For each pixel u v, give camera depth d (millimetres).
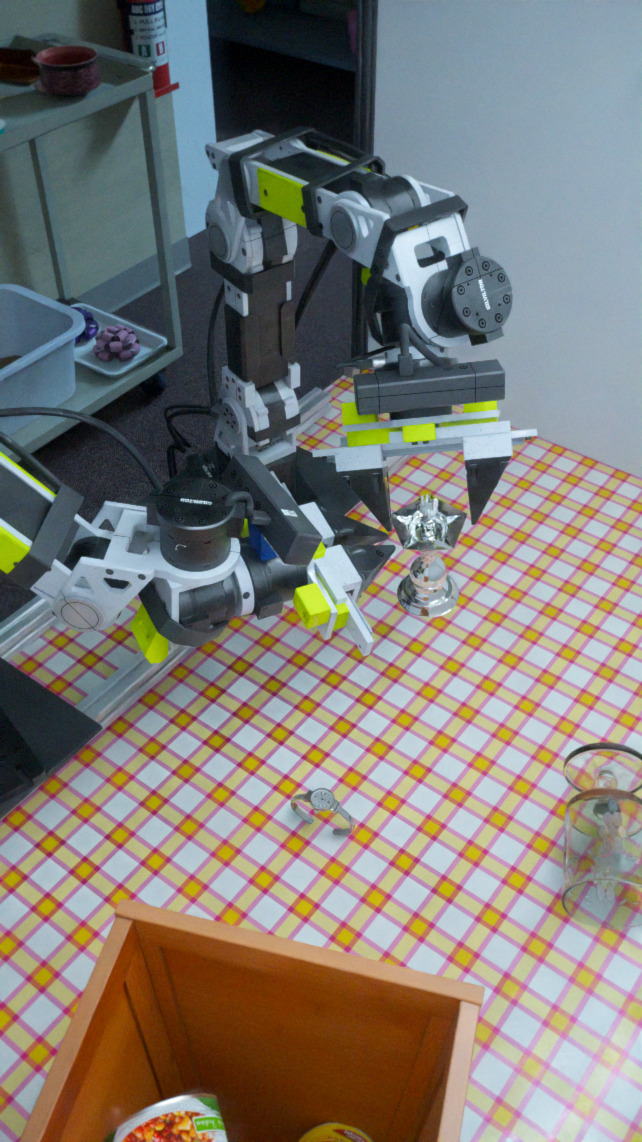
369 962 647
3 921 997
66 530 868
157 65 2880
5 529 830
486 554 1360
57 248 2924
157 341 2891
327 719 1168
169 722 1167
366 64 1343
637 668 1218
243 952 659
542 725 1160
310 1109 769
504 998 940
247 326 1158
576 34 1181
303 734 1153
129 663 1189
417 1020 661
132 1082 702
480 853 1046
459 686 1201
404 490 1454
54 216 2869
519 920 994
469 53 1271
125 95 2335
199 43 3316
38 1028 924
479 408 954
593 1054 905
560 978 953
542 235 1350
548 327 1422
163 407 2923
